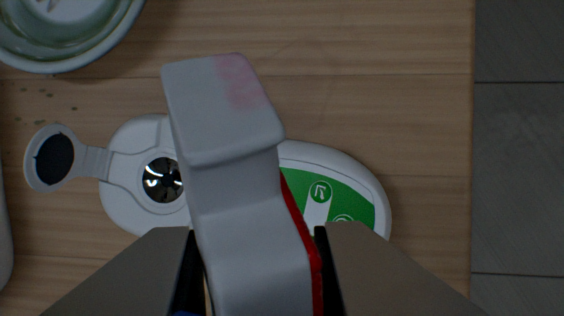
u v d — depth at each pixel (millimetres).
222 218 77
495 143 1066
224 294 70
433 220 252
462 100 250
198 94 80
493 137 1067
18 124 294
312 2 264
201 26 275
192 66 85
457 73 251
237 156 71
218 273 70
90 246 285
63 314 84
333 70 262
